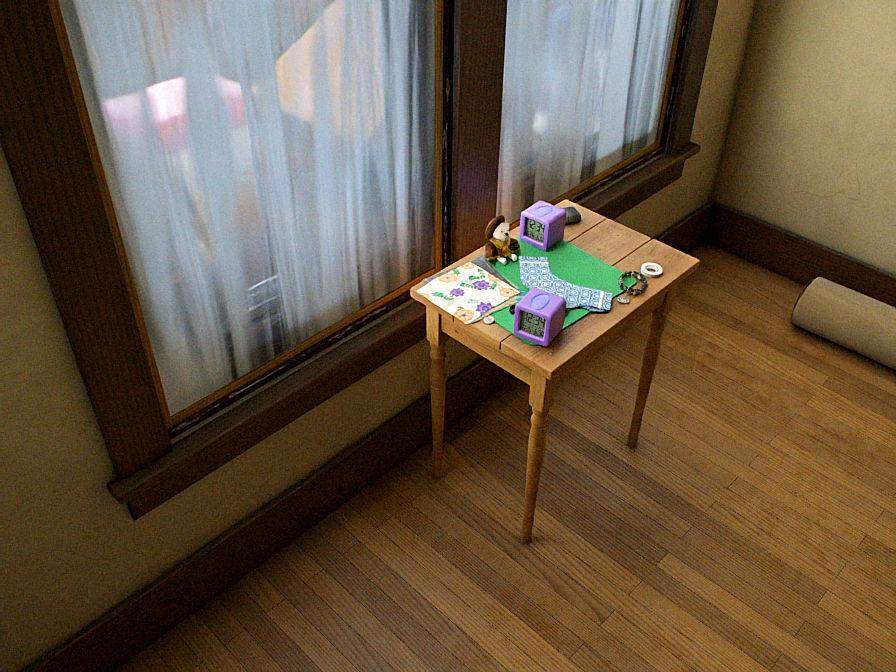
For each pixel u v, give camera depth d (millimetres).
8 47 1084
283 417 1835
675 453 2320
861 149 2612
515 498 2190
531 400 1779
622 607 1940
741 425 2407
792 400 2491
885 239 2686
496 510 2158
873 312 2568
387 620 1907
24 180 1179
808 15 2542
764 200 2931
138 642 1815
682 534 2104
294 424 1899
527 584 1986
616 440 2357
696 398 2494
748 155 2896
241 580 1986
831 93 2600
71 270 1296
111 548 1654
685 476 2255
